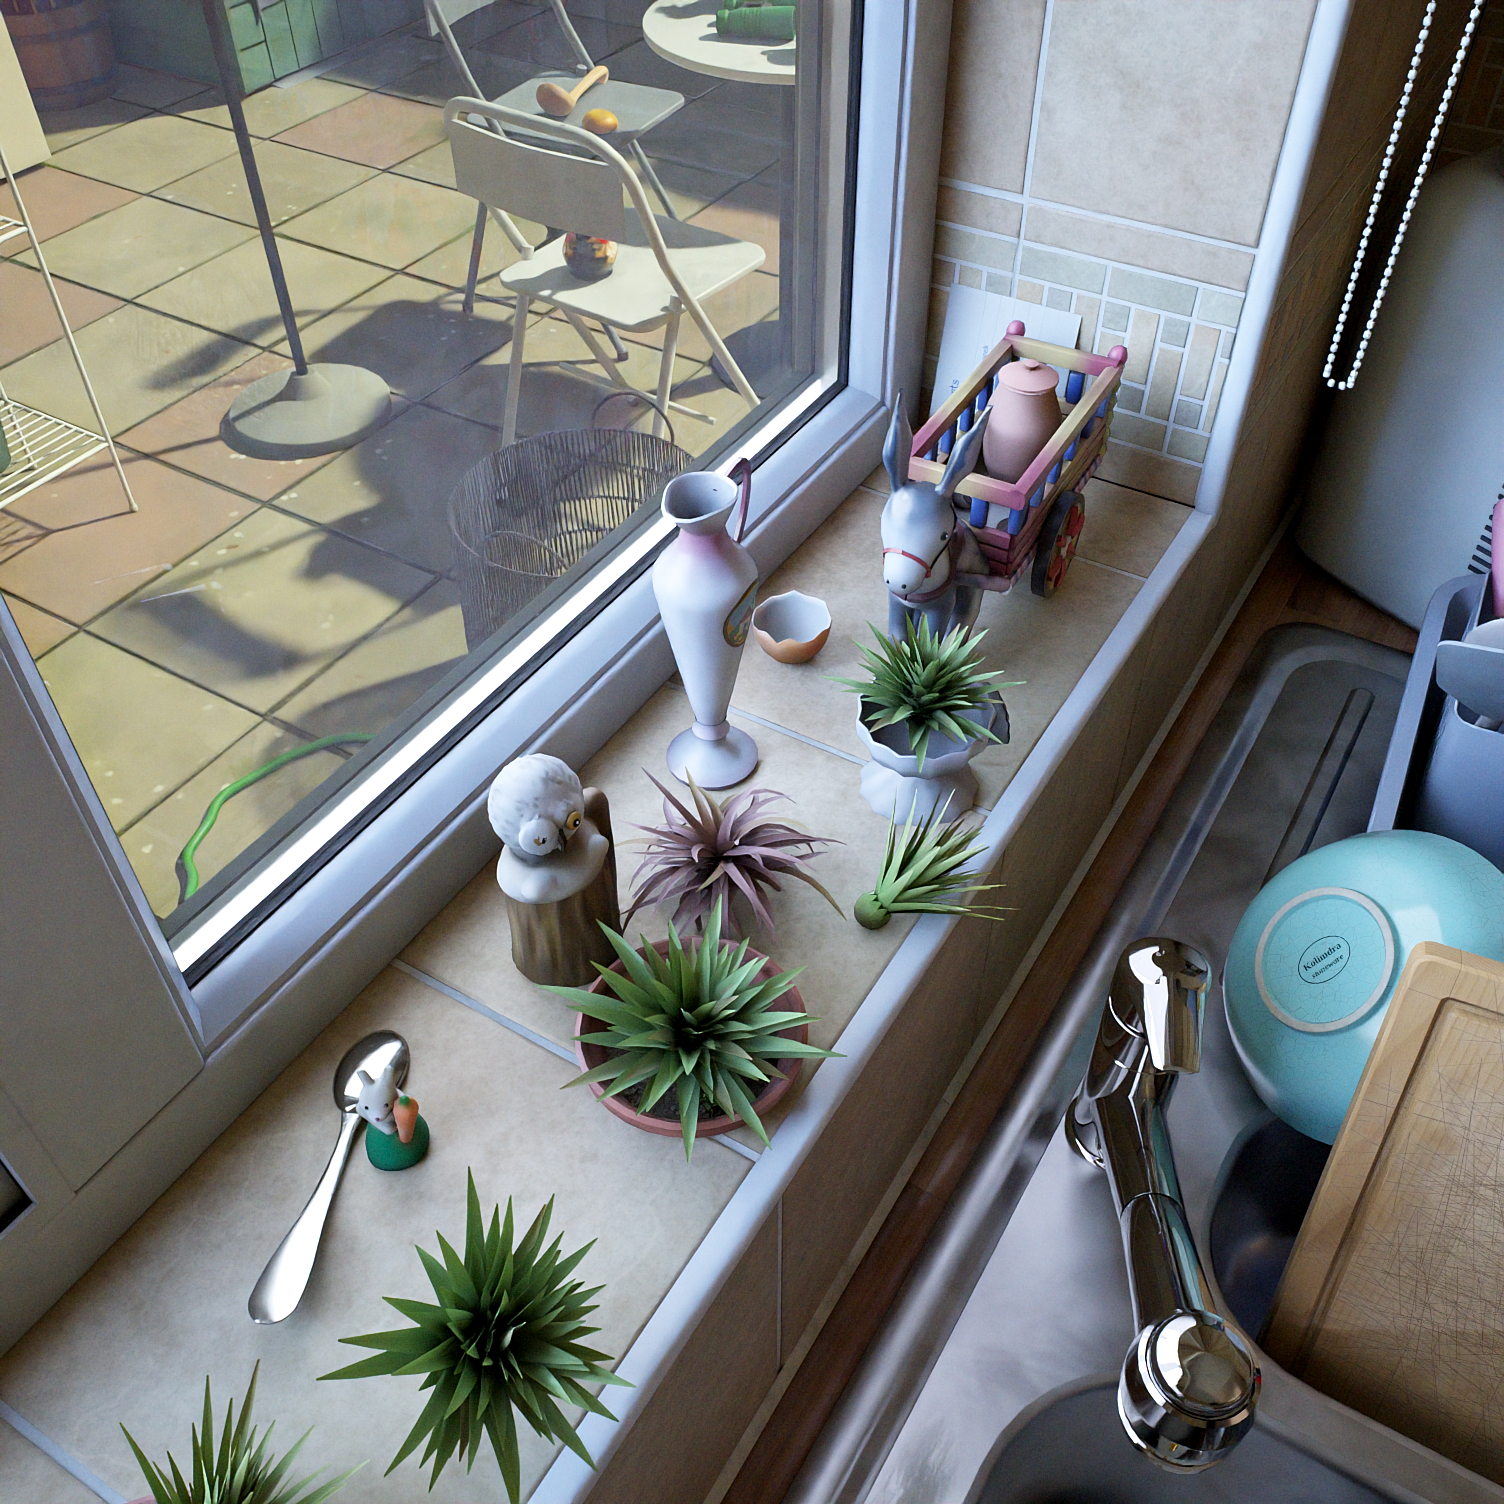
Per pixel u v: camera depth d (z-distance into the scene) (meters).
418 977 0.627
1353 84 0.765
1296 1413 0.683
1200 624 1.004
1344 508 1.085
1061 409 0.835
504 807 0.553
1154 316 0.817
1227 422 0.830
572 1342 0.480
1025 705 0.750
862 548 0.850
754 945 0.637
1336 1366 0.755
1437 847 0.761
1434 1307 0.723
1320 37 0.684
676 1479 0.589
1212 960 0.877
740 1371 0.618
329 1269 0.529
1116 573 0.831
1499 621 0.687
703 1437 0.604
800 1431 0.675
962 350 0.889
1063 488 0.788
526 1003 0.615
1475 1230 0.702
